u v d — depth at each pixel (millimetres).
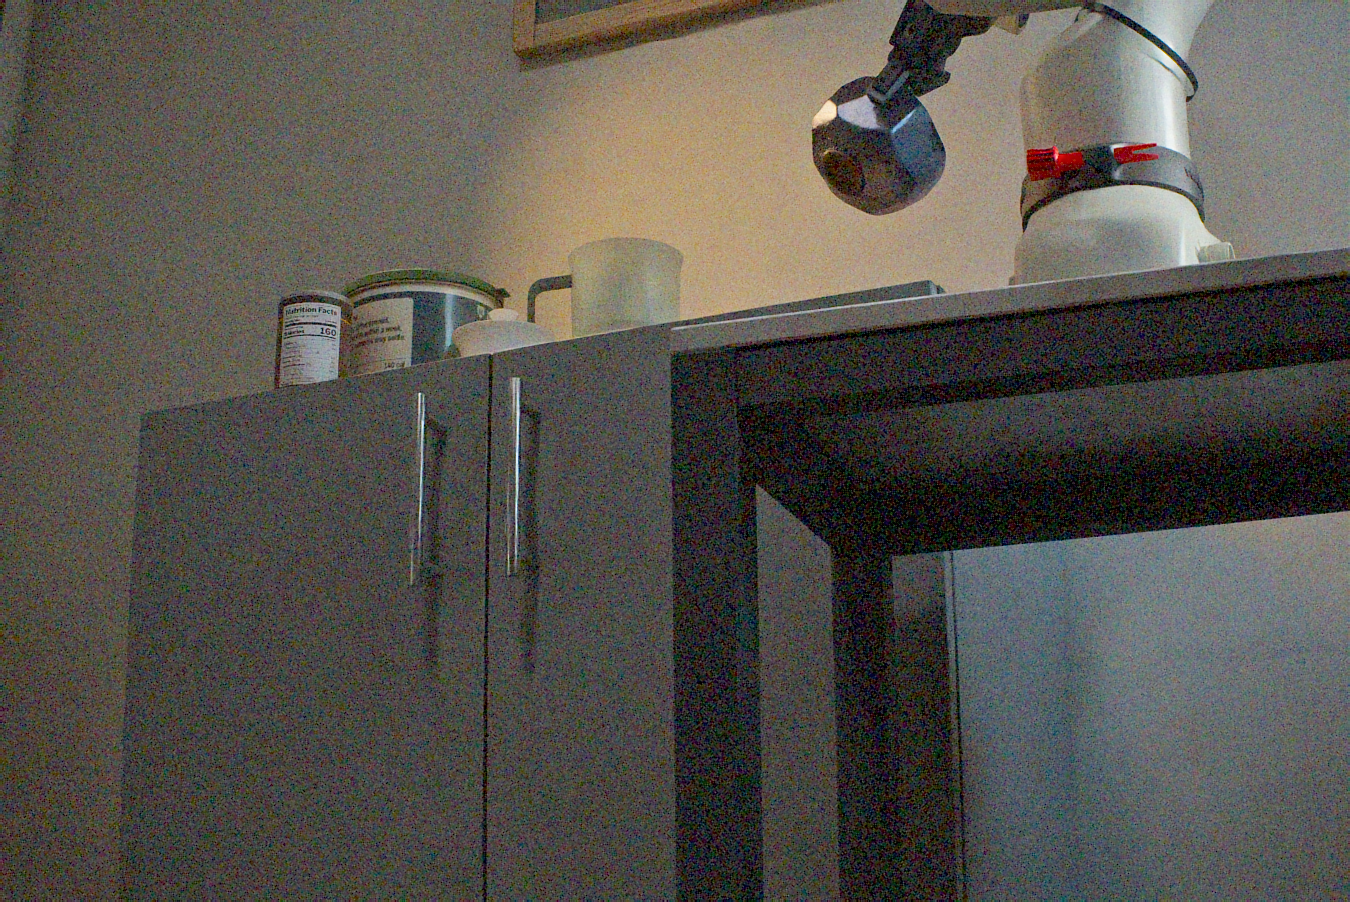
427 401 1678
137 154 2500
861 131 1650
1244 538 1760
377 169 2312
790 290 2032
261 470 1736
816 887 1414
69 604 2339
